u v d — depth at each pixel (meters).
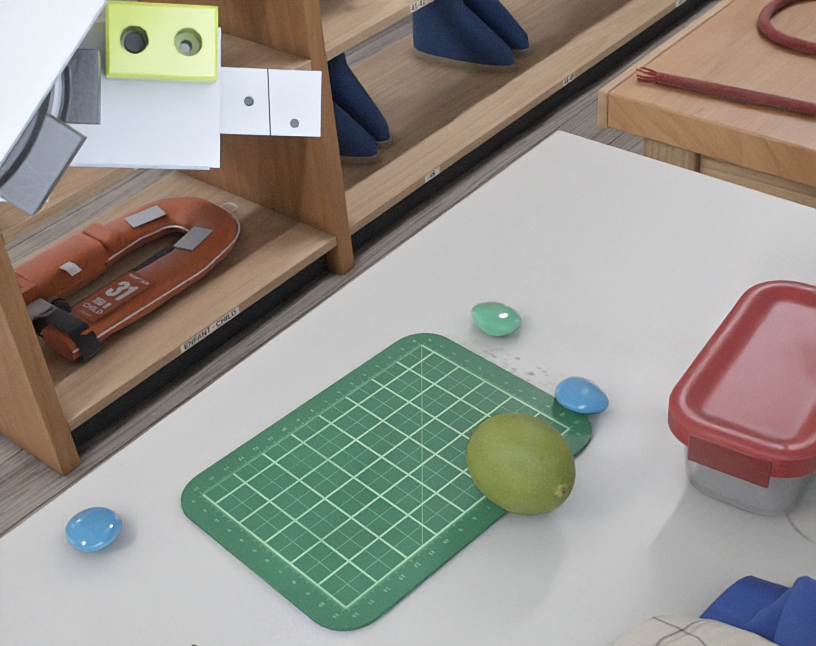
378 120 2.741
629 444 0.806
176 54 0.325
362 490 0.789
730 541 0.733
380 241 2.645
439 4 2.983
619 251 0.980
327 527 0.766
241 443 0.840
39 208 0.242
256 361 0.910
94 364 2.230
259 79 0.370
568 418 0.826
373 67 3.095
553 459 0.723
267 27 2.283
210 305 2.343
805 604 0.638
